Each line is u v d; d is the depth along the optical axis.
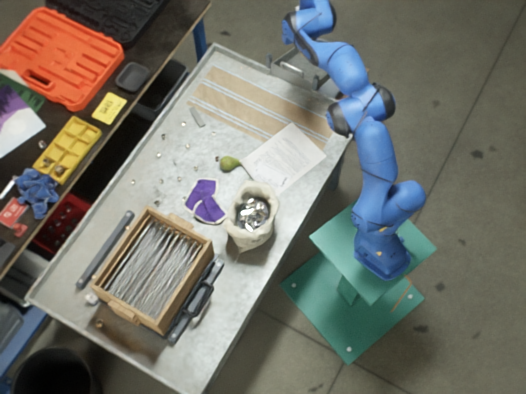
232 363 2.837
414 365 2.838
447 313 2.936
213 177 2.528
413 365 2.838
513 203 3.168
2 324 2.576
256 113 2.651
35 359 2.550
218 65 2.750
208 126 2.625
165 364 2.225
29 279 2.825
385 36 3.592
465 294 2.974
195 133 2.611
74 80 2.510
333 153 2.576
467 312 2.938
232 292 2.334
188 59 3.520
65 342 2.873
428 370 2.829
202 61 2.712
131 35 2.615
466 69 3.501
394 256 2.277
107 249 2.362
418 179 3.220
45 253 2.879
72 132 2.458
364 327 2.894
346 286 2.809
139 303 2.142
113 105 2.509
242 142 2.595
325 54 2.013
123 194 2.495
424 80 3.469
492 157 3.274
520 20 3.643
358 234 2.345
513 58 3.533
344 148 2.586
